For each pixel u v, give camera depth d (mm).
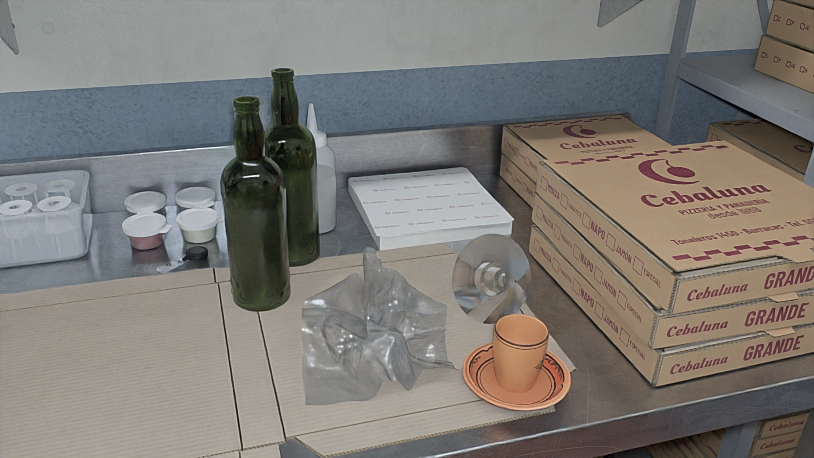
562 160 1074
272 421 796
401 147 1321
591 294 975
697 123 1547
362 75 1279
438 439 784
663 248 851
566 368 860
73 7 1096
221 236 1157
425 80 1318
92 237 1142
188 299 996
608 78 1430
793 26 1258
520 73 1368
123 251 1108
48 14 1091
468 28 1297
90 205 1202
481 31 1306
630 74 1441
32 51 1107
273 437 775
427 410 820
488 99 1374
